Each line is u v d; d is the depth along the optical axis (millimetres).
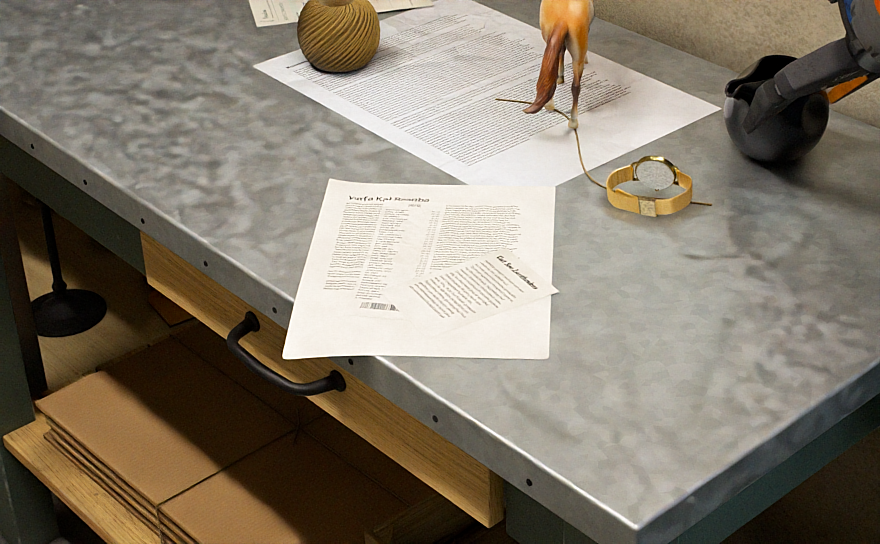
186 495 1981
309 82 1682
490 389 1214
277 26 1810
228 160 1537
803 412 1185
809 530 1910
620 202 1439
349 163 1527
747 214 1433
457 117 1607
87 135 1586
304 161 1532
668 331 1277
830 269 1352
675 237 1401
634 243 1393
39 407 2148
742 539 2012
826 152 1531
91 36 1794
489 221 1428
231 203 1465
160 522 1993
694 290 1327
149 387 2176
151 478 2010
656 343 1263
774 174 1496
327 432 2085
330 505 1961
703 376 1224
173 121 1610
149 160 1539
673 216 1432
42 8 1866
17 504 2256
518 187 1480
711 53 1735
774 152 1480
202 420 2111
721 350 1253
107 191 1519
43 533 2311
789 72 1336
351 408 1379
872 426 1397
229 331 1503
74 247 2788
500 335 1275
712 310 1302
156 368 2214
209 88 1674
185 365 2219
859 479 1812
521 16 1823
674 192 1469
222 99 1651
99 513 2049
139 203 1475
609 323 1288
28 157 1756
